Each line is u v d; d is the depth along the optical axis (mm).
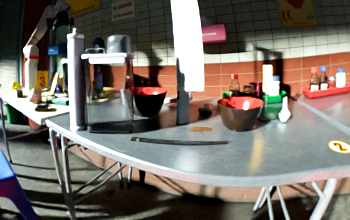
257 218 252
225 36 581
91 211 624
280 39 480
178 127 401
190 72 406
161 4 895
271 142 191
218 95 673
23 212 367
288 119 240
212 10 711
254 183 122
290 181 75
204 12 738
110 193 800
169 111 560
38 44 1750
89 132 402
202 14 745
